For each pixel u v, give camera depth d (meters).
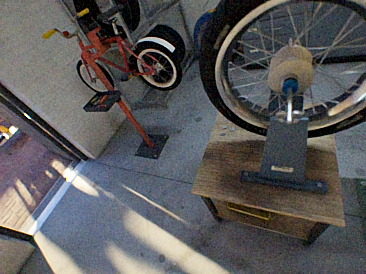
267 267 0.955
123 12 1.487
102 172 1.895
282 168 0.637
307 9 1.494
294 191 0.687
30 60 1.421
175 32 2.222
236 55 2.533
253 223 0.993
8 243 1.373
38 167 2.397
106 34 1.847
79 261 1.335
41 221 1.728
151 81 1.434
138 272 1.155
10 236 1.502
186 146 1.734
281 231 0.922
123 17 1.521
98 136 2.067
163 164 1.686
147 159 1.796
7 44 1.282
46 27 1.497
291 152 0.556
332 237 0.939
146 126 2.151
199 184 0.848
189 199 1.375
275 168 0.652
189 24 2.546
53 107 1.613
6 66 1.290
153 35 2.088
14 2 1.289
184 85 2.463
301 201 0.656
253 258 1.003
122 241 1.330
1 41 1.250
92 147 2.008
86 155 2.098
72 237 1.496
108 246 1.340
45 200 1.915
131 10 1.592
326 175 0.682
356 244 0.886
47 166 2.333
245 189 0.759
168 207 1.390
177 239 1.213
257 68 2.156
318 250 0.926
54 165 2.291
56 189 1.971
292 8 1.529
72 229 1.549
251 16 0.432
